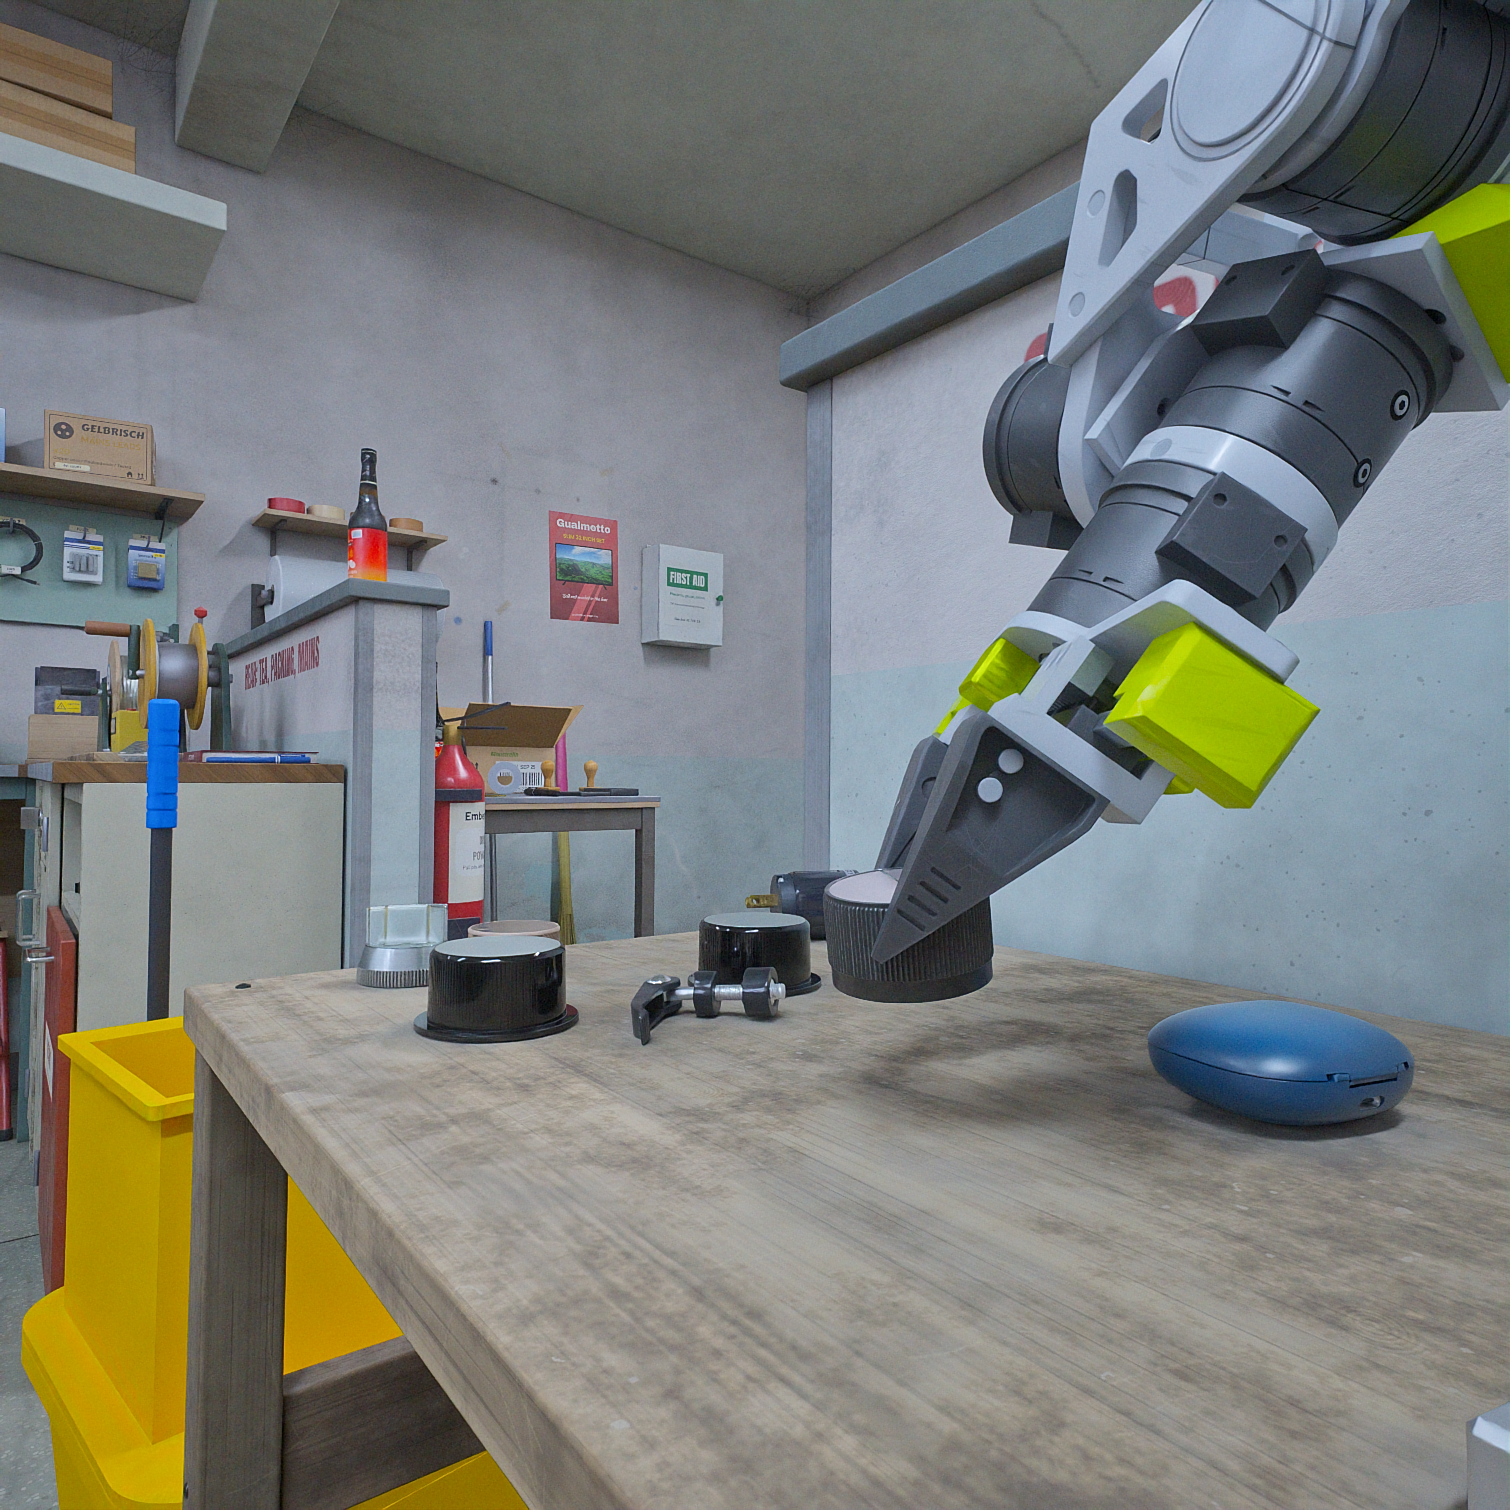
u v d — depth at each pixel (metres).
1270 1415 0.150
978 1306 0.179
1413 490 0.406
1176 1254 0.200
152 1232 0.725
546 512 3.625
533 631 3.590
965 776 0.223
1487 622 0.385
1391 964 0.409
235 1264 0.422
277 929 1.560
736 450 4.135
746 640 4.155
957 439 0.599
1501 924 0.380
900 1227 0.210
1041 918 0.545
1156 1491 0.134
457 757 1.756
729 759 4.097
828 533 0.688
